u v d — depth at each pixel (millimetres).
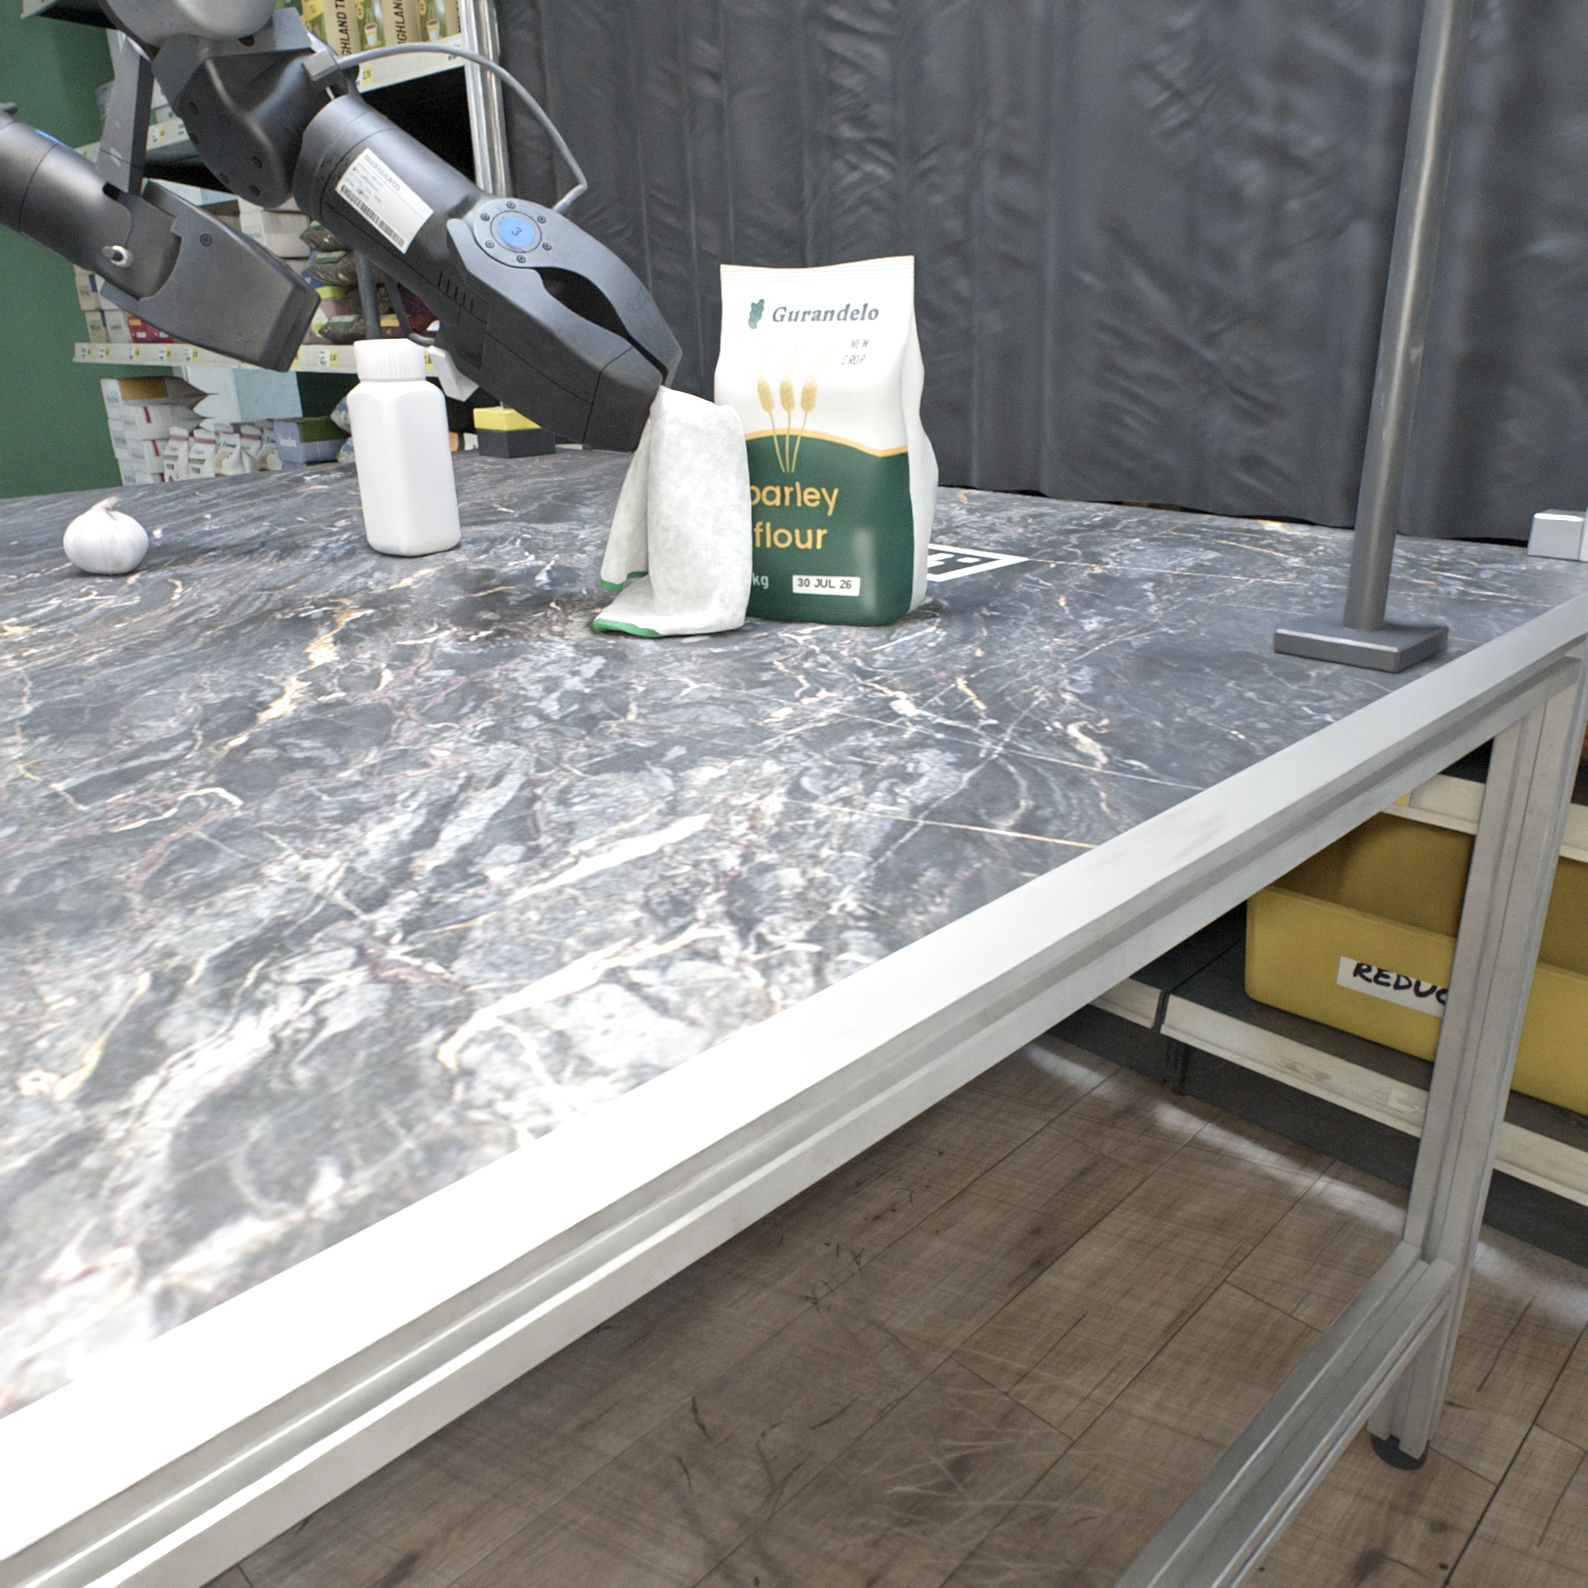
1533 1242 1273
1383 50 834
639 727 533
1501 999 883
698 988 329
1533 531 811
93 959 352
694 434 653
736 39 1227
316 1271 240
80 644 695
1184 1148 1452
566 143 1449
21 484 4105
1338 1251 1290
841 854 406
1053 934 401
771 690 579
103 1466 220
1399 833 1560
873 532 675
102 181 820
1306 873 1526
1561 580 750
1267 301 939
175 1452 229
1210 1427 1095
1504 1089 927
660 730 529
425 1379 280
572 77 1417
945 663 614
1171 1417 1106
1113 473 1072
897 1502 1035
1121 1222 1339
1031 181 1063
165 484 1351
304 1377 244
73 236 819
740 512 667
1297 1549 987
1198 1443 1081
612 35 1375
